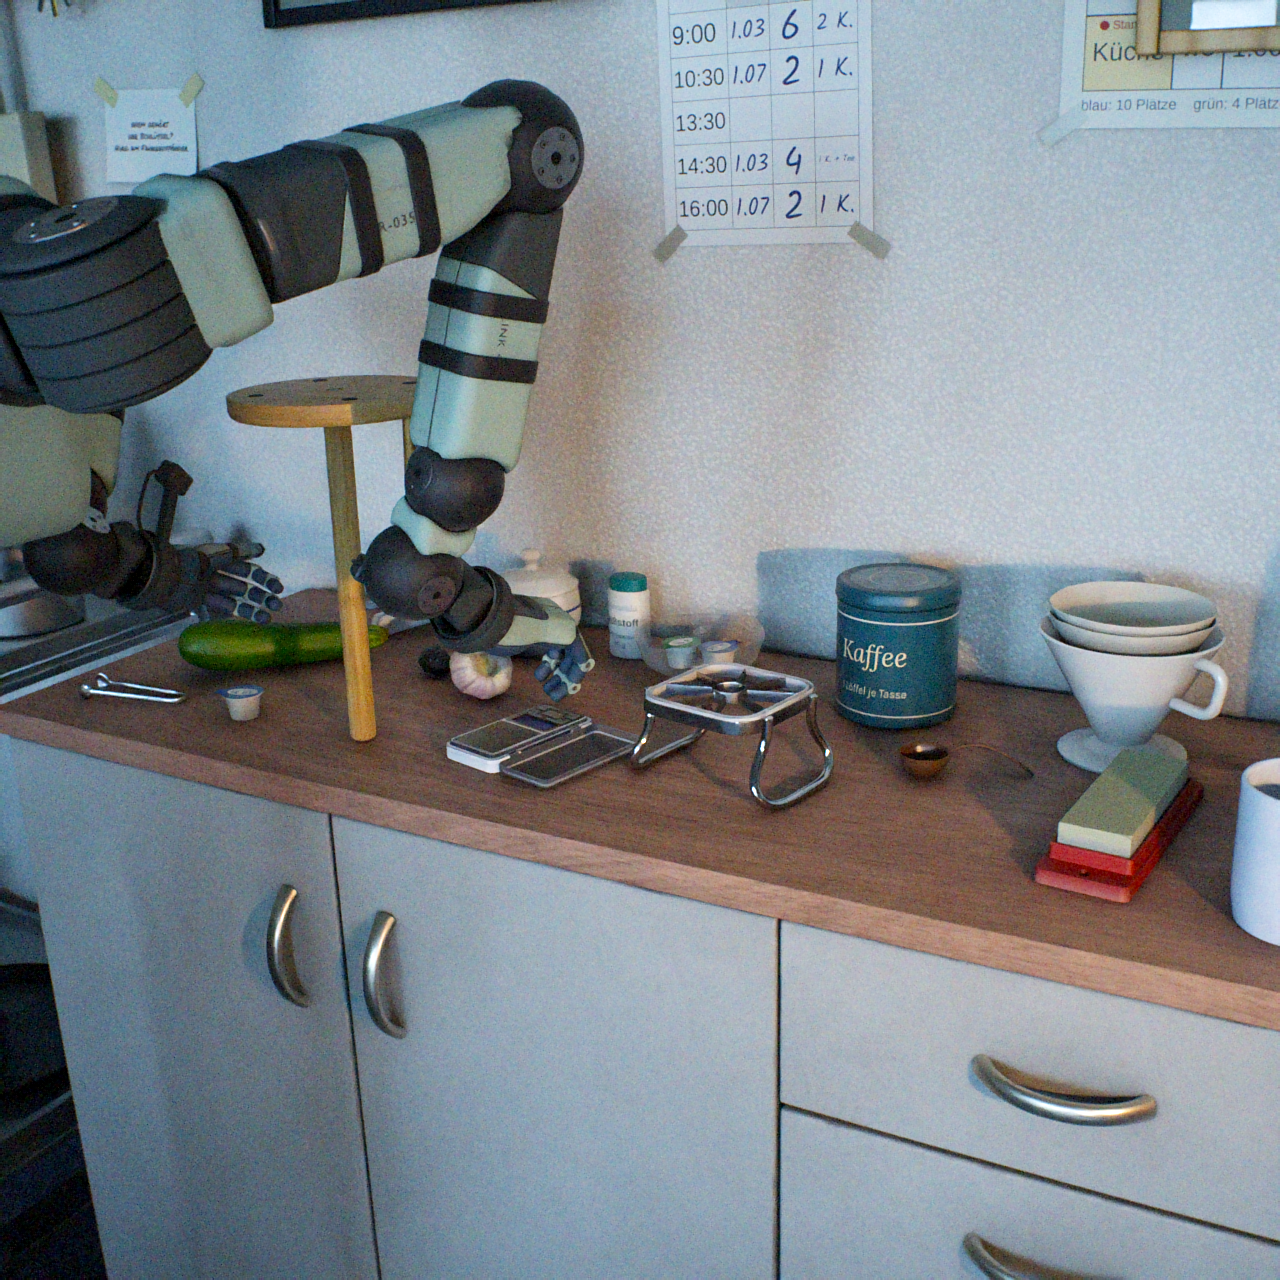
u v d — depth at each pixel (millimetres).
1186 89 1155
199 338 805
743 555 1466
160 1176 1452
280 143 1607
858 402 1364
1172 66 1155
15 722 1350
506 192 929
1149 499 1258
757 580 1466
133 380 783
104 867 1355
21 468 867
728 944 1028
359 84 1536
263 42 1582
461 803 1130
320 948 1237
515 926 1121
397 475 1653
